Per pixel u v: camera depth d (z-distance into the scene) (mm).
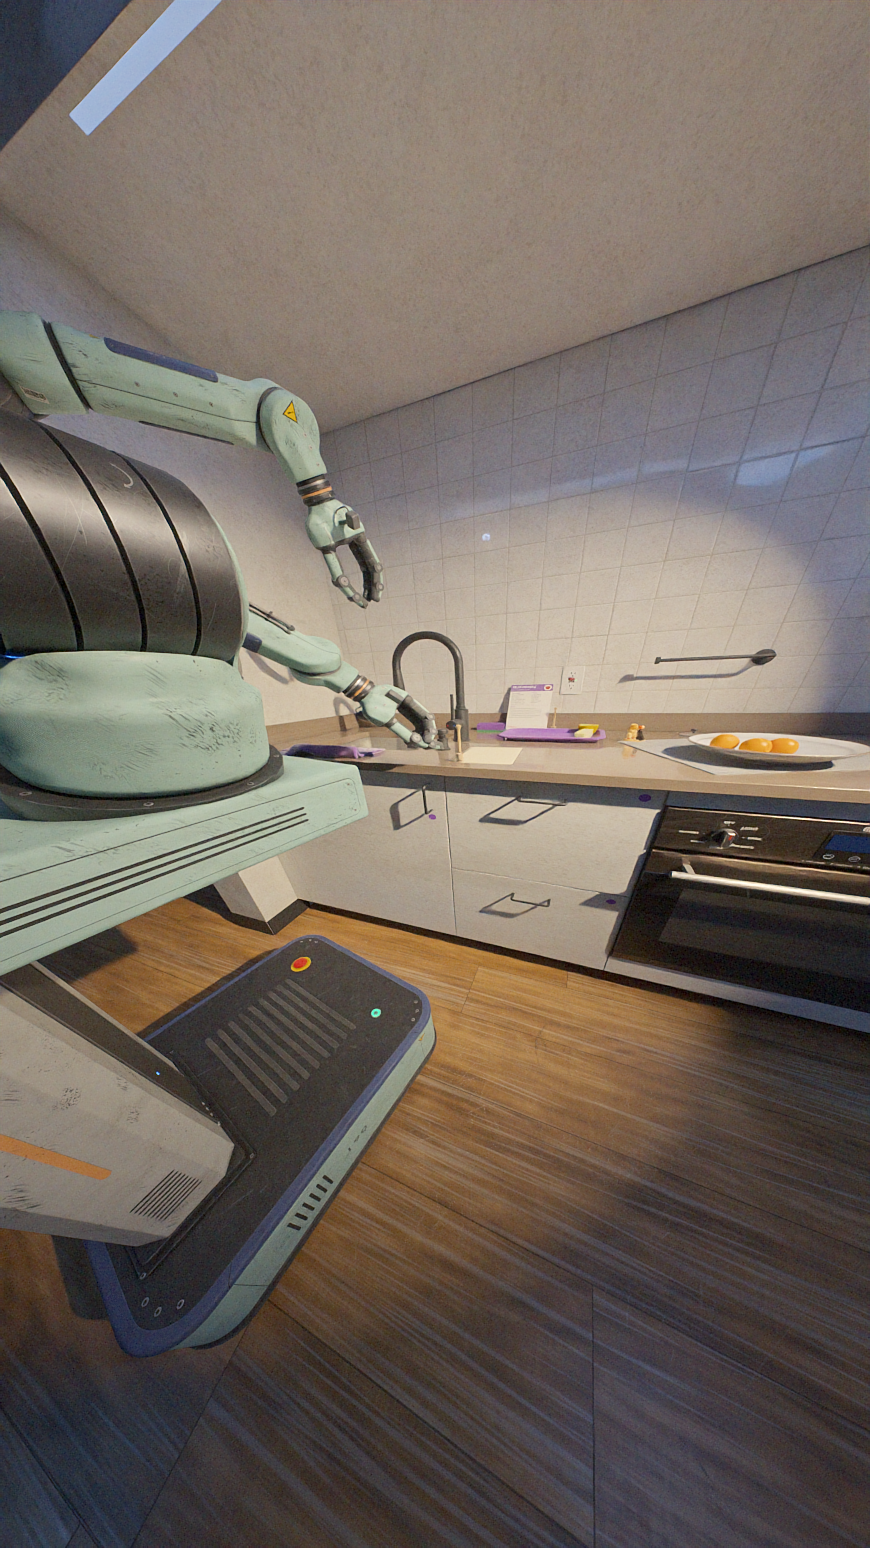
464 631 1141
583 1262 519
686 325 681
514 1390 427
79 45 373
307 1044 652
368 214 524
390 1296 495
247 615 196
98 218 519
